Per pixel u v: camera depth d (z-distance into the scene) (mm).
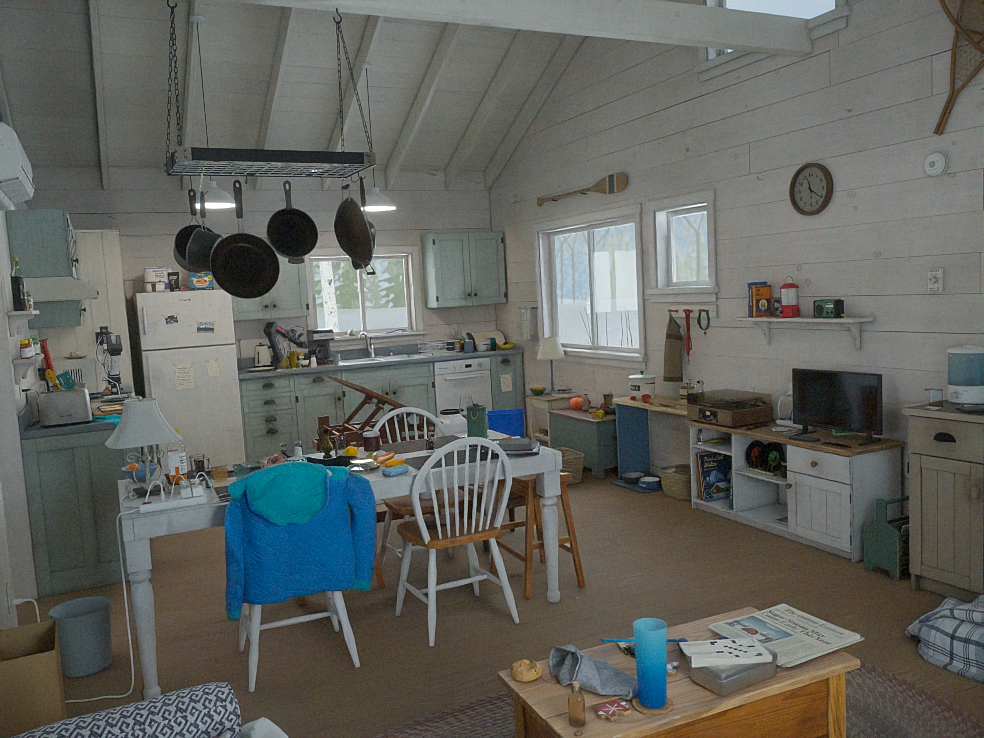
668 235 6234
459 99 7477
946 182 4074
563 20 4023
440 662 3421
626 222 6641
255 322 7768
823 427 4635
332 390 7521
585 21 4077
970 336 4036
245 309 7417
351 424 5565
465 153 7998
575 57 6991
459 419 7698
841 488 4317
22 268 4856
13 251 4830
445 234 8201
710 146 5584
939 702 2882
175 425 6804
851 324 4580
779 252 5111
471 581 3886
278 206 7790
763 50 4641
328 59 6596
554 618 3809
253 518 3175
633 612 3827
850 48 4506
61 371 6016
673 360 6009
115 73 6182
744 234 5370
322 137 7500
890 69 4296
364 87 7011
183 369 6801
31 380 5394
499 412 7750
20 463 4373
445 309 8602
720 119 5476
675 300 6049
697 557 4529
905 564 4087
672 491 5778
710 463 5403
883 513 4078
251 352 7771
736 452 5080
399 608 3933
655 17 4255
